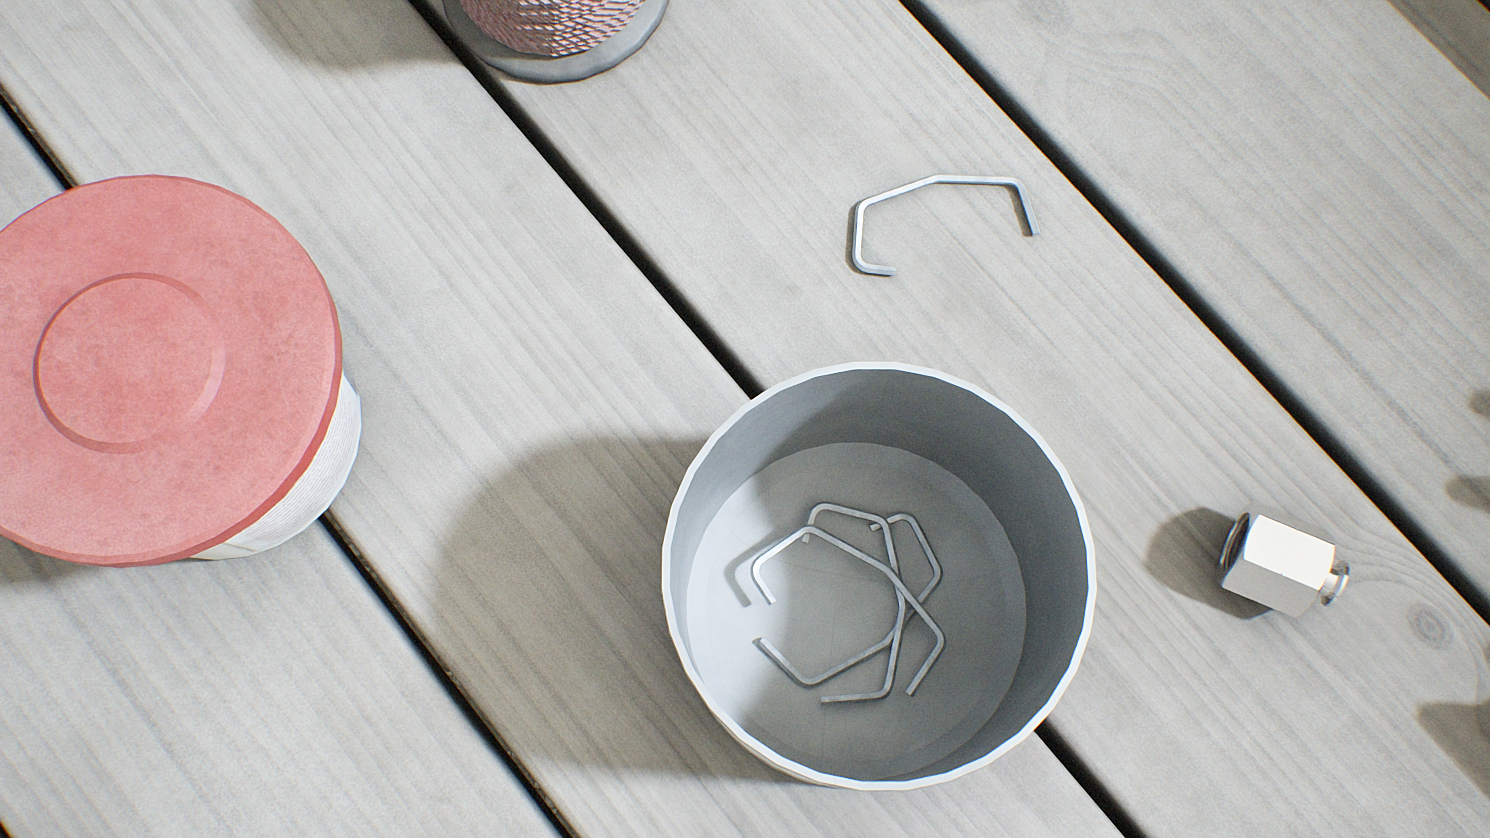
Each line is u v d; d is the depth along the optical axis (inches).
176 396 16.76
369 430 20.30
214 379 16.86
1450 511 20.11
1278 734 19.38
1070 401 20.47
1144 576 19.88
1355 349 20.67
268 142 21.34
